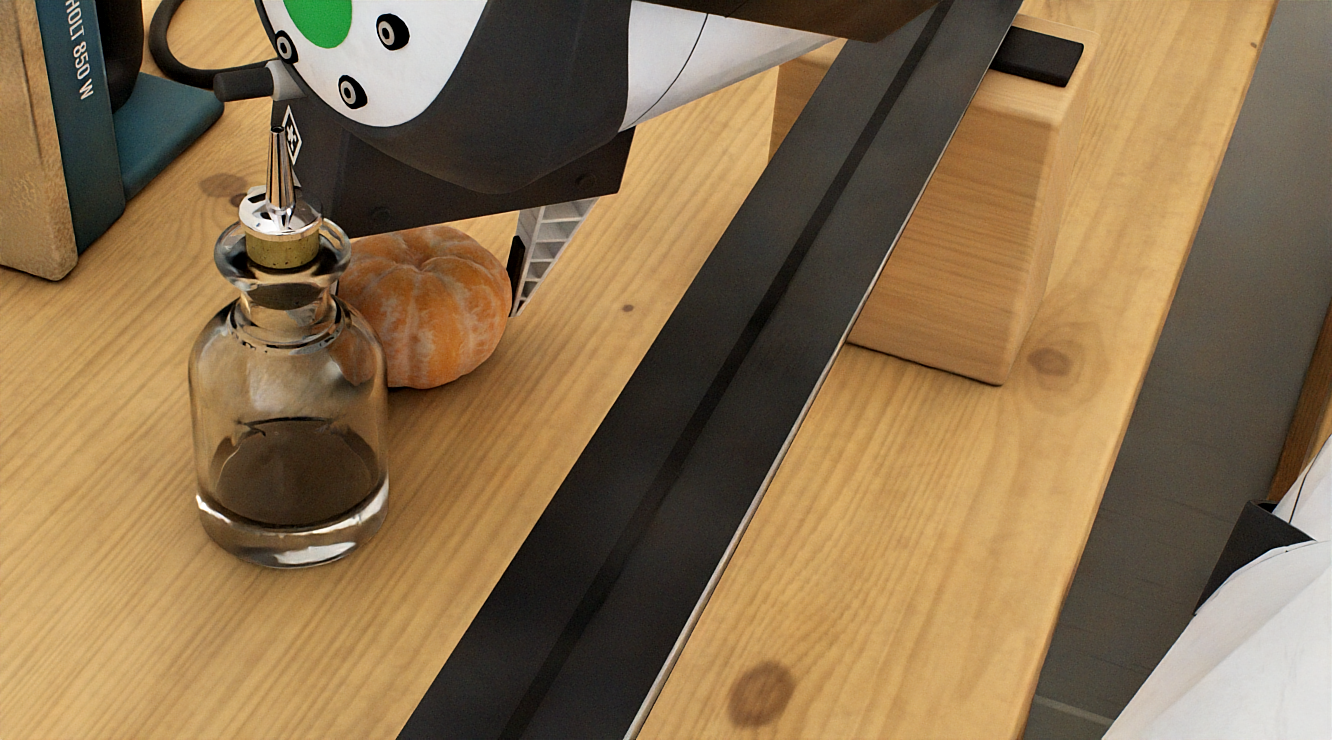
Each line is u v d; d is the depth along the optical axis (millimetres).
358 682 599
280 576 629
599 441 511
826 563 649
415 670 604
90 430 672
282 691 594
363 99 429
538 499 662
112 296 726
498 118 420
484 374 708
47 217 709
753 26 450
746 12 435
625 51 420
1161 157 841
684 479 503
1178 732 307
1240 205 1421
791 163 605
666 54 434
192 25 866
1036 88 668
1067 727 1728
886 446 694
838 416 704
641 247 770
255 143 804
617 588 475
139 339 709
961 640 628
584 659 458
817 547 654
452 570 636
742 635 623
